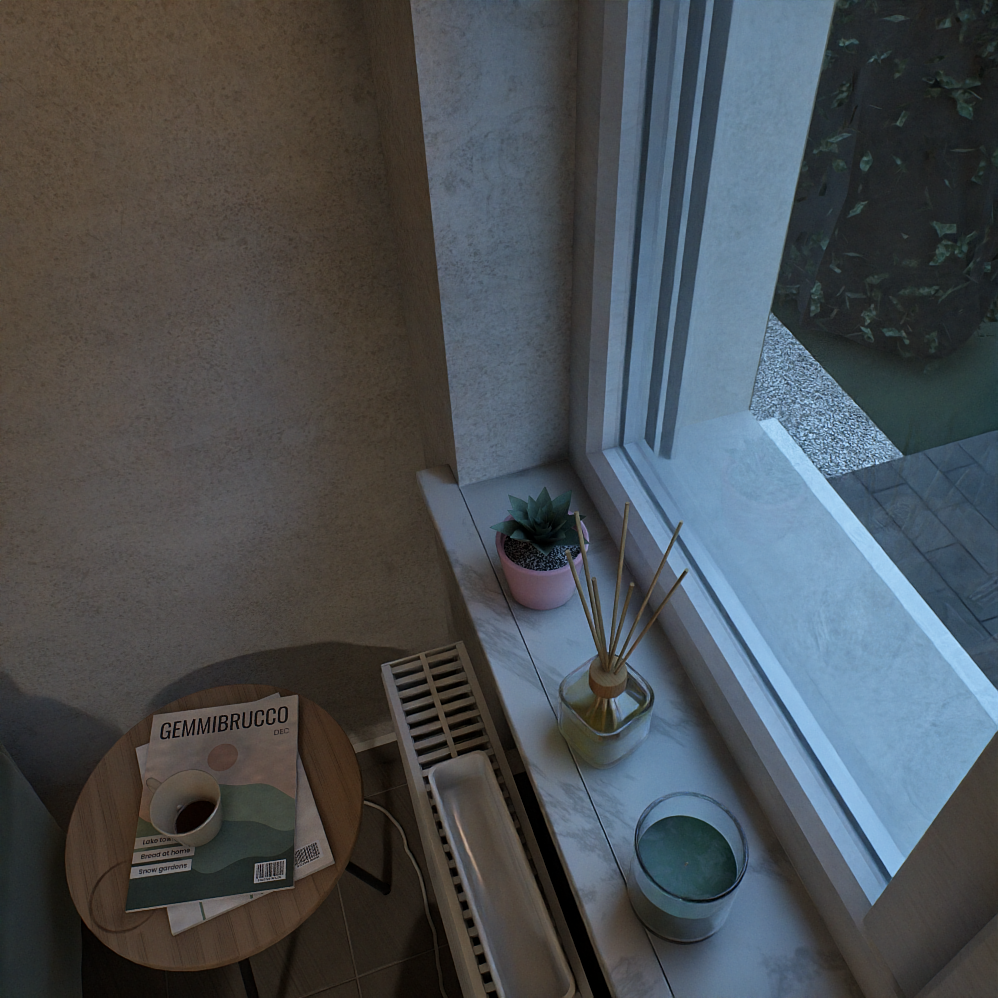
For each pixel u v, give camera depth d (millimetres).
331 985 1510
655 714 825
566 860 739
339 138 920
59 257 912
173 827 1159
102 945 1564
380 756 1754
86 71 807
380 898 1602
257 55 842
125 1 780
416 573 1428
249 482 1192
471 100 728
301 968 1529
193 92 847
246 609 1359
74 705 1383
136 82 826
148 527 1189
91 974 1533
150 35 804
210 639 1379
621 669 749
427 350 997
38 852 1240
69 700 1372
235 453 1152
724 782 779
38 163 846
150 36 804
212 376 1063
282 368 1087
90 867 1153
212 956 1077
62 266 919
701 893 665
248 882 1120
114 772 1241
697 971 679
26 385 996
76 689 1360
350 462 1224
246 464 1170
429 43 687
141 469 1122
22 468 1066
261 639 1418
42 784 1492
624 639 881
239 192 925
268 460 1177
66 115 826
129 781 1231
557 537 858
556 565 869
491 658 871
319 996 1498
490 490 1022
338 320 1066
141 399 1054
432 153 748
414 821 1695
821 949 687
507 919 848
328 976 1519
